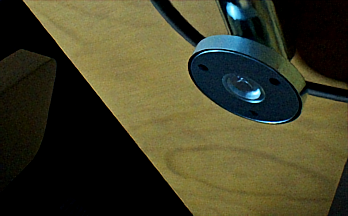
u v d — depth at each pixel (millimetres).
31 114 116
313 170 312
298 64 270
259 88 237
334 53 256
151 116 357
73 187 2601
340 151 292
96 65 353
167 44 308
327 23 248
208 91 257
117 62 340
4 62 111
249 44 225
